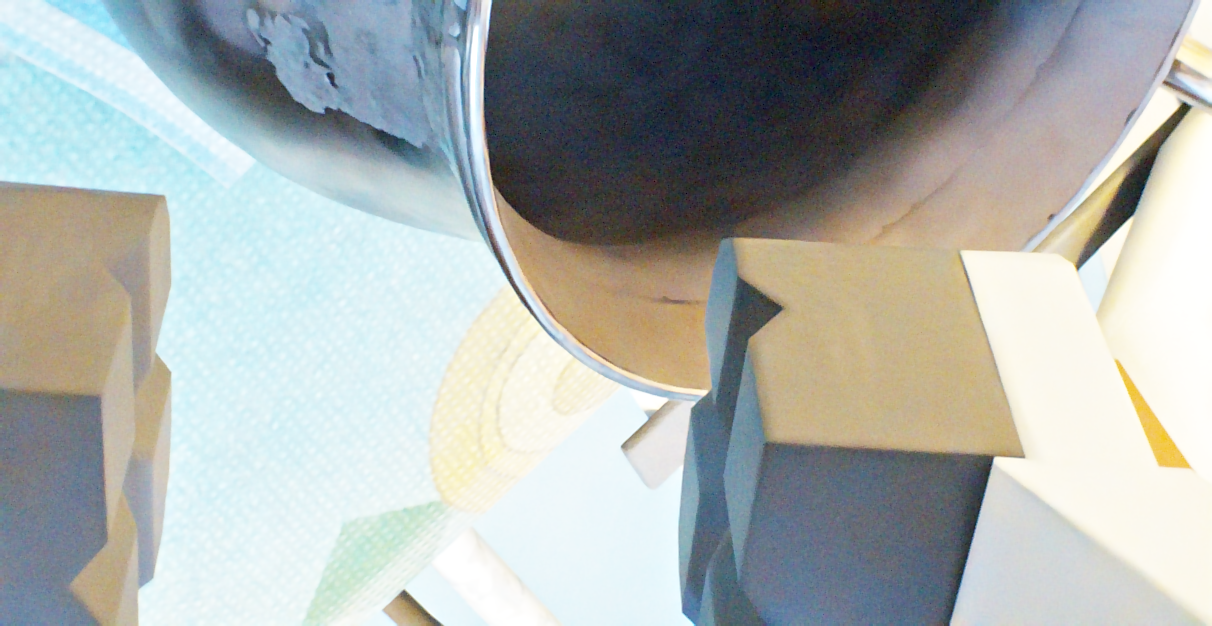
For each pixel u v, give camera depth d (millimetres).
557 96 195
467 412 265
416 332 253
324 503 257
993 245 164
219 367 236
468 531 309
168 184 219
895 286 84
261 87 146
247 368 239
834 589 78
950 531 76
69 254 79
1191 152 348
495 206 126
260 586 258
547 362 270
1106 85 165
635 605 800
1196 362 335
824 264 85
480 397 265
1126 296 345
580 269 147
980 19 171
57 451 73
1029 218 164
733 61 193
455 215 149
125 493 86
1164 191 349
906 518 76
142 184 217
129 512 83
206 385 236
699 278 157
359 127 143
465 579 313
